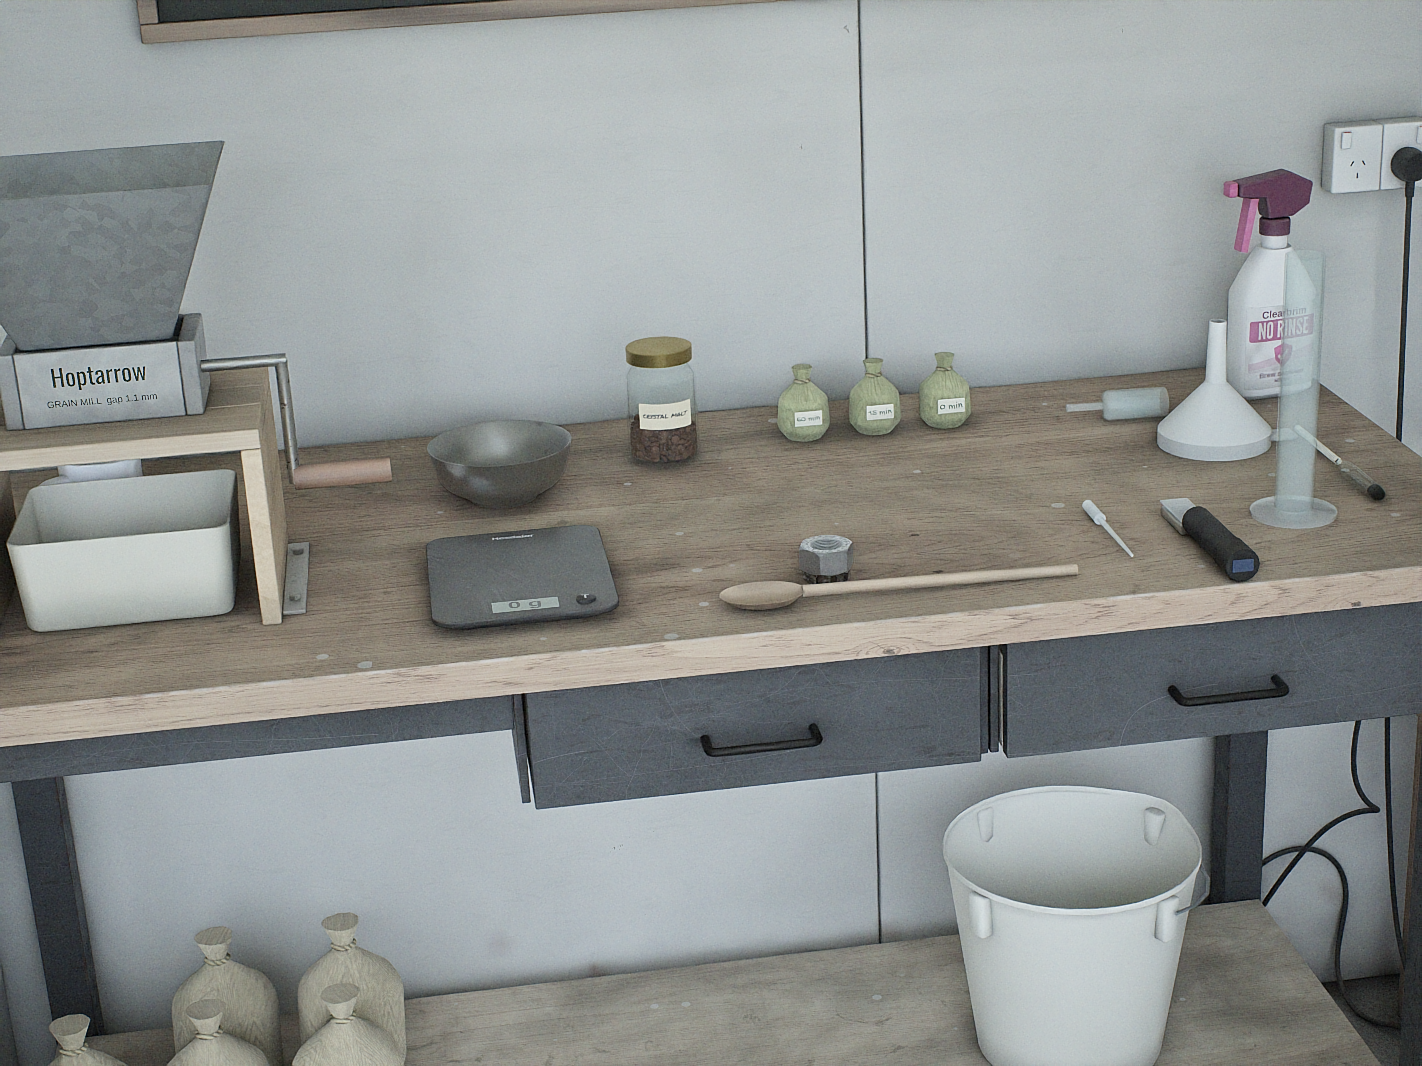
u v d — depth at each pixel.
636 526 2.299
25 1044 2.808
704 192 2.563
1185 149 2.627
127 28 2.411
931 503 2.323
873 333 2.650
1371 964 3.060
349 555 2.260
